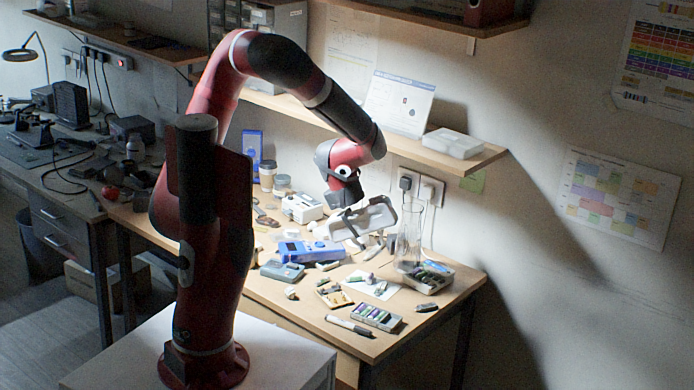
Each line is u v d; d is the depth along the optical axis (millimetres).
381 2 1960
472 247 2251
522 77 1973
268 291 2063
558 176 1995
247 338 1827
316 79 1664
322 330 1921
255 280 2109
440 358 2478
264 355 1772
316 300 2038
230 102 1725
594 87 1856
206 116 1472
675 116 1752
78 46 3290
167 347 1670
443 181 2244
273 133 2658
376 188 2425
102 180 2673
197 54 2707
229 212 1510
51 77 3520
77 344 2991
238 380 1673
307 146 2568
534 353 2227
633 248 1923
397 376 2638
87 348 2972
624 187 1885
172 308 1920
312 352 1794
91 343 3002
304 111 2228
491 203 2159
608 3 1771
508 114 2033
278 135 2644
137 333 1817
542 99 1956
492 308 2275
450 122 2162
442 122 2180
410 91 2106
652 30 1726
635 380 2038
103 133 3055
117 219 2407
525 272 2157
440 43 2101
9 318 3116
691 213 1800
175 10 2792
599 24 1800
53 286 3347
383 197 2000
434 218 2310
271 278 2124
